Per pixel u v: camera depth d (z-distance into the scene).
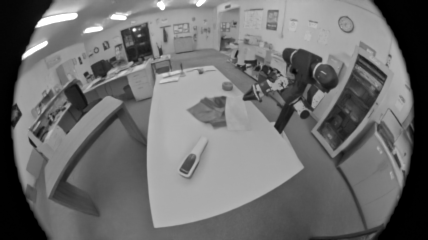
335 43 0.891
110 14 1.666
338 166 1.004
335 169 1.045
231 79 2.865
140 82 1.946
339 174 0.970
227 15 4.829
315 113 1.801
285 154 0.555
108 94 2.247
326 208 0.712
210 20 4.867
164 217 0.348
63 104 1.078
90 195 0.783
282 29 1.819
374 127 0.485
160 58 2.123
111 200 0.841
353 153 0.769
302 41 1.521
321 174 1.053
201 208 0.388
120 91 2.368
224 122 0.697
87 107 1.365
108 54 4.021
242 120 0.620
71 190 0.502
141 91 2.083
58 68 1.356
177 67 3.668
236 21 5.198
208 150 0.588
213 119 0.722
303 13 1.125
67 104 1.120
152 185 0.444
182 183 0.463
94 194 0.816
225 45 6.248
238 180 0.474
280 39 2.020
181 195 0.424
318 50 1.285
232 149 0.591
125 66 1.899
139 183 1.066
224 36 5.514
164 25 4.344
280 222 0.766
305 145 1.414
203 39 5.615
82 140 0.568
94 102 1.467
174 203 0.397
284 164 0.513
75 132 0.621
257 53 2.344
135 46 4.520
